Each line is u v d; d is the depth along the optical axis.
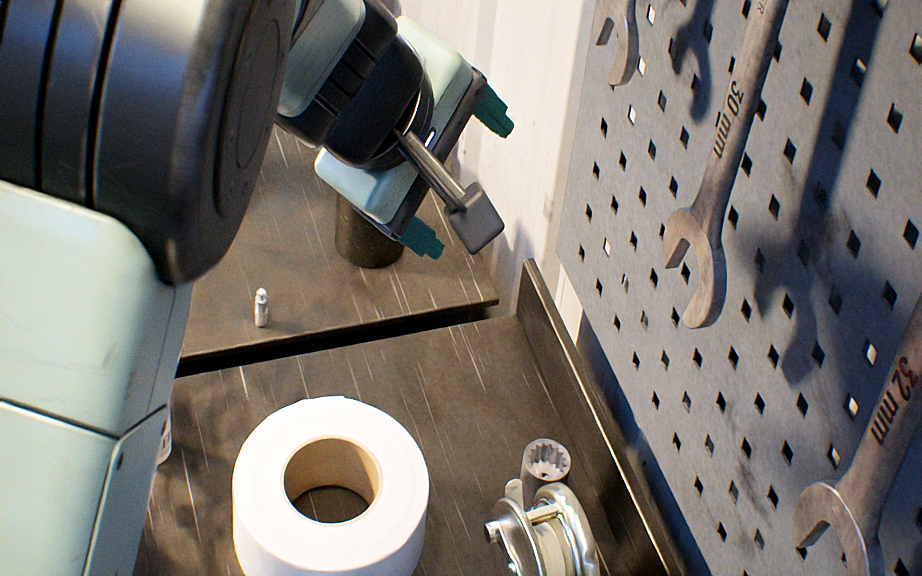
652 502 1.252
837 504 0.748
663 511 1.232
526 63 1.412
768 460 0.919
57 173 0.357
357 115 0.745
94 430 0.368
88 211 0.360
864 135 0.774
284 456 1.139
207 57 0.346
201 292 1.389
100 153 0.352
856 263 0.796
